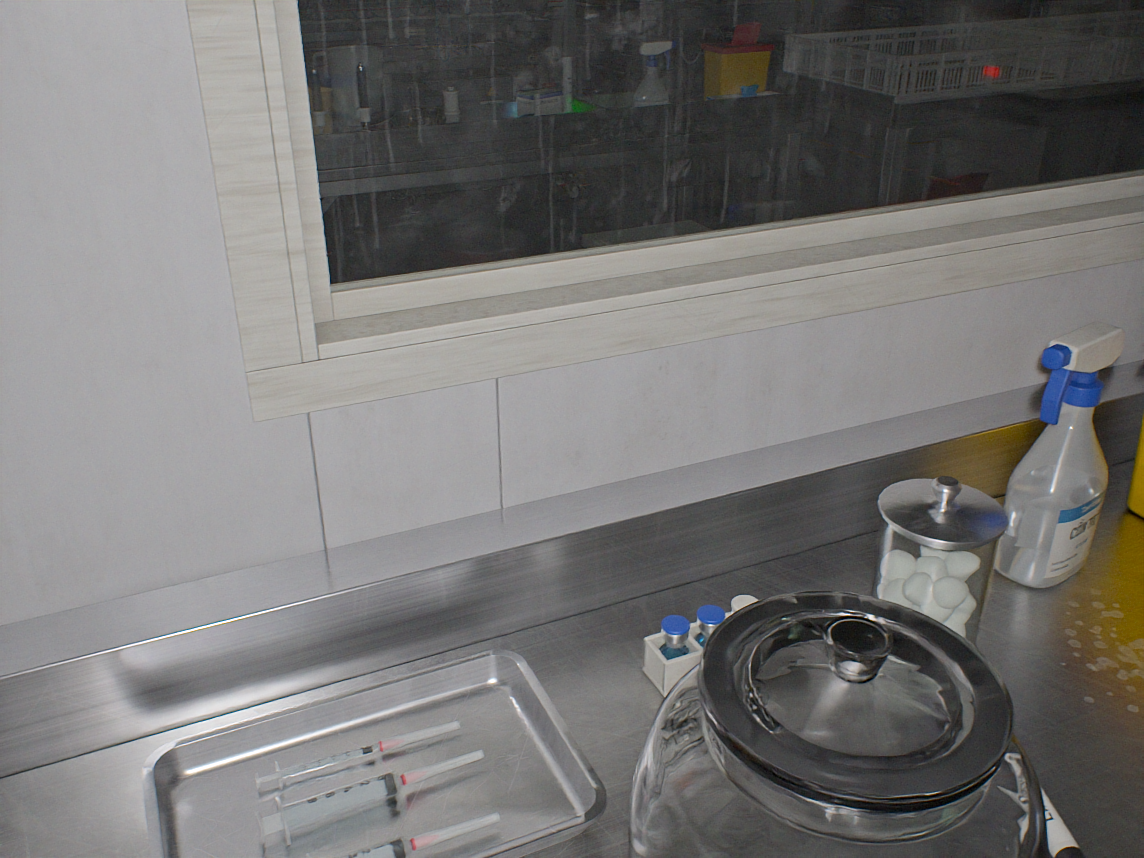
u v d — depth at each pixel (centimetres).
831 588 91.3
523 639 85.2
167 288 69.9
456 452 84.5
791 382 96.3
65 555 74.6
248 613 75.5
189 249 69.4
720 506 90.1
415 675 77.6
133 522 75.7
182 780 71.6
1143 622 87.1
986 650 83.9
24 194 64.1
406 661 83.0
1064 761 73.2
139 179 66.4
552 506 88.4
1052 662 82.6
